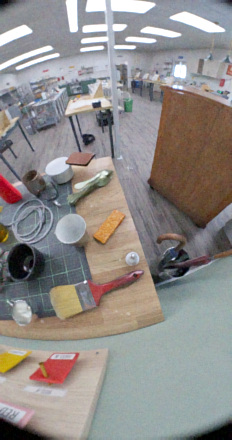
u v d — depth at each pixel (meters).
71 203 0.446
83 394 0.055
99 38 2.265
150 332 0.219
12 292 0.290
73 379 0.079
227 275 0.408
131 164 1.905
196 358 0.091
